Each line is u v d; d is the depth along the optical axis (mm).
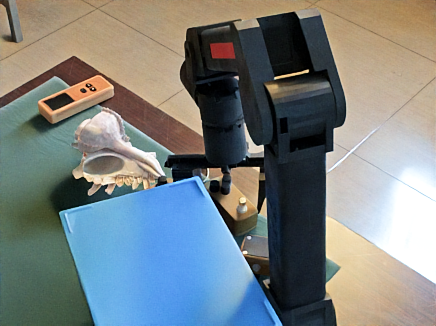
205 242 809
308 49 682
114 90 1288
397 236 2025
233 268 779
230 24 688
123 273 776
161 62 2594
